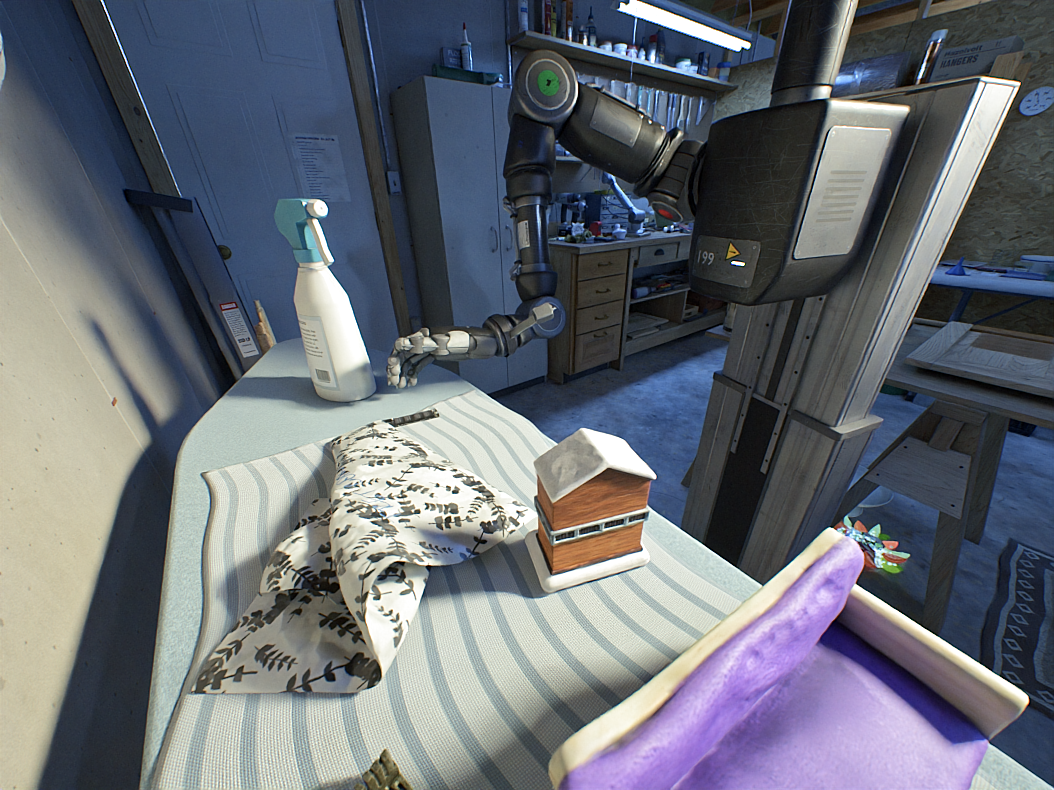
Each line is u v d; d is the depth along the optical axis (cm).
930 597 111.5
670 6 210.9
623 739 13.3
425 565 28.2
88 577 35.3
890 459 108.4
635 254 249.0
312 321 50.7
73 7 128.8
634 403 241.6
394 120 192.7
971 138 43.5
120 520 44.5
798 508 68.6
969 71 200.4
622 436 209.1
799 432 65.6
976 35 213.5
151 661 40.2
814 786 15.3
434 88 163.4
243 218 174.4
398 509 31.7
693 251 57.1
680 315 312.4
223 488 39.3
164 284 125.6
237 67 156.6
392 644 22.7
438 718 21.8
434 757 20.3
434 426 49.3
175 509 37.1
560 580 27.9
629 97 264.1
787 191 43.2
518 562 30.9
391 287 223.6
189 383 107.5
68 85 97.5
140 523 49.0
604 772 12.1
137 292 89.0
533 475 40.4
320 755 20.4
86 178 82.6
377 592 25.1
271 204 178.6
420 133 175.7
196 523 35.3
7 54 64.0
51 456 36.6
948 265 232.3
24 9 83.8
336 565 25.3
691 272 58.0
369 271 214.2
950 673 17.8
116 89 139.2
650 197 62.1
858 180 44.3
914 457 104.0
